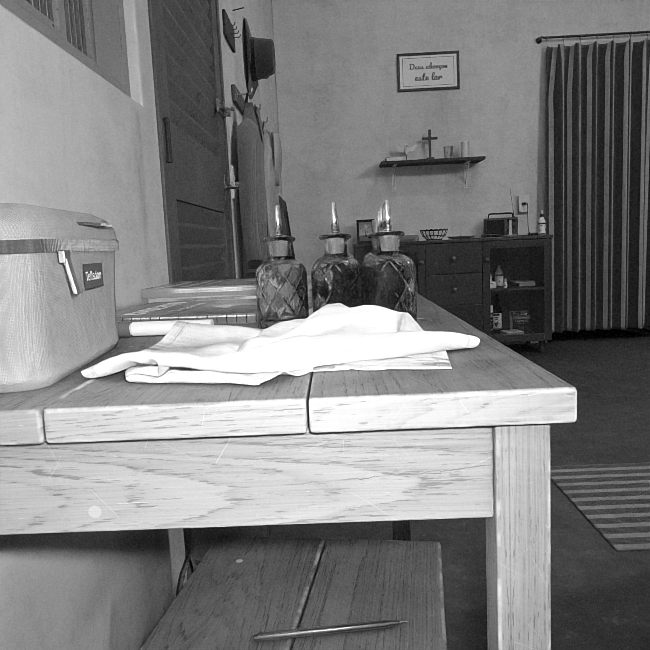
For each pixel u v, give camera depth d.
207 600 0.653
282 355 0.447
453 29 4.454
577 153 4.447
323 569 0.704
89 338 0.522
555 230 4.532
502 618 0.401
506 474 0.390
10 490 0.404
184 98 1.652
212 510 0.403
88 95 0.966
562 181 4.469
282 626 0.603
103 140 1.022
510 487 0.391
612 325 4.673
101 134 1.014
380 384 0.401
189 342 0.601
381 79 4.506
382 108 4.531
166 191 1.375
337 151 4.575
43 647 0.748
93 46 1.192
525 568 0.397
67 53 0.897
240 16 2.771
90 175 0.960
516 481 0.390
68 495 0.403
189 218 1.693
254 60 2.870
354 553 0.737
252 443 0.397
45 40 0.826
